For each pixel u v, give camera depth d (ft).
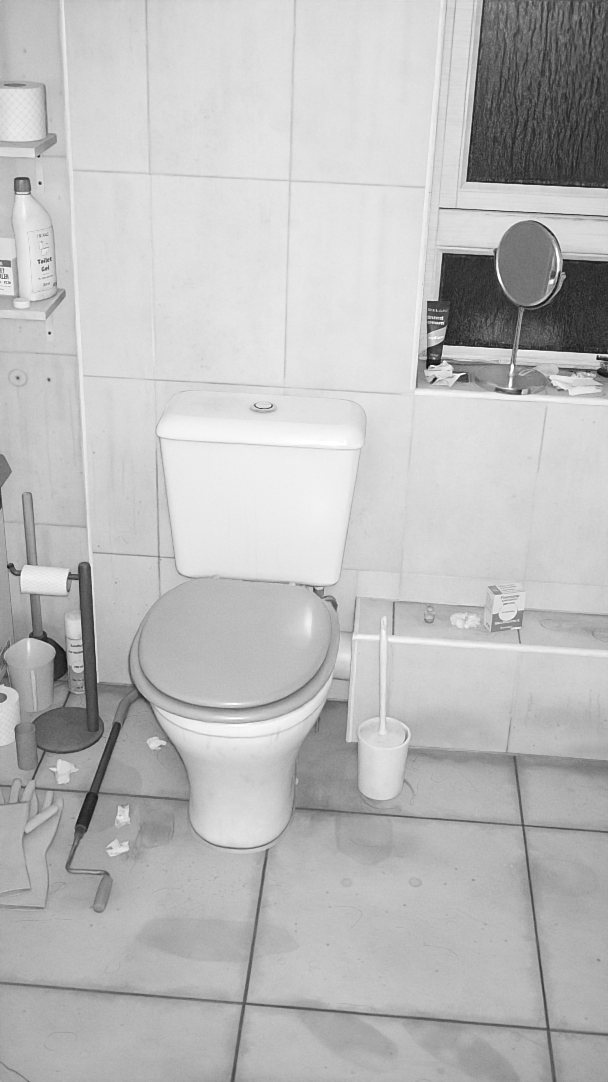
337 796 8.600
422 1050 6.729
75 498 9.435
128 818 8.288
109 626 9.478
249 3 7.362
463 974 7.213
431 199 8.418
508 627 8.830
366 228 7.924
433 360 8.705
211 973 7.160
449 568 9.014
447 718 8.984
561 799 8.648
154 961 7.226
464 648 8.698
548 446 8.515
